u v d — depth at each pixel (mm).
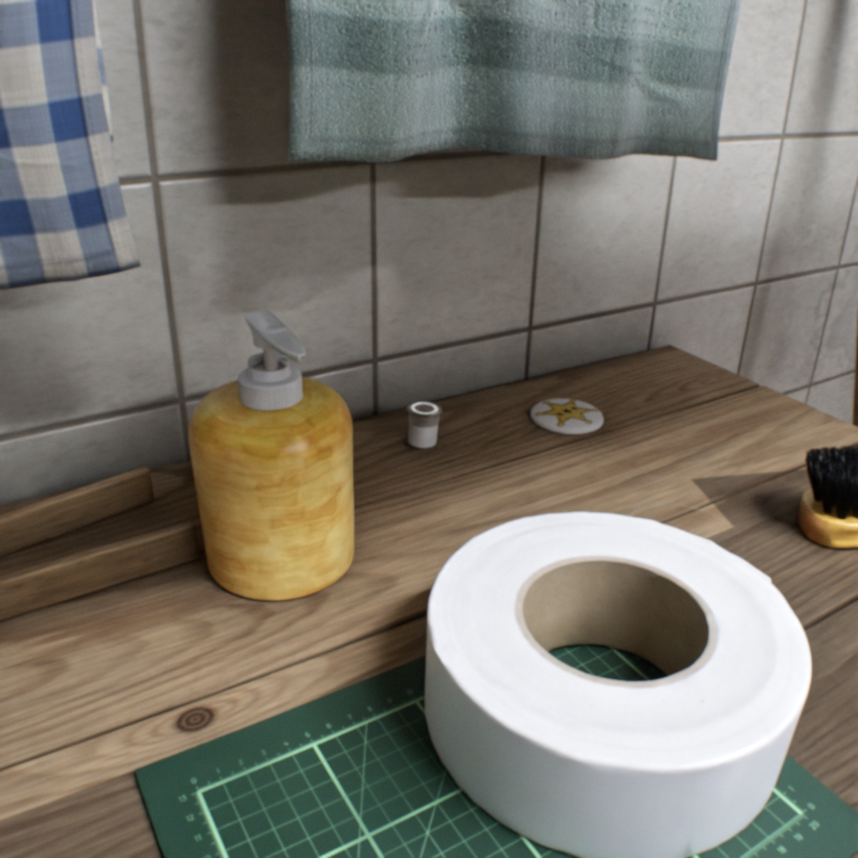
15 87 328
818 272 872
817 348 932
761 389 674
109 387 512
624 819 269
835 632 398
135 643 385
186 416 549
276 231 529
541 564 357
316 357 584
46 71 332
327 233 549
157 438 544
